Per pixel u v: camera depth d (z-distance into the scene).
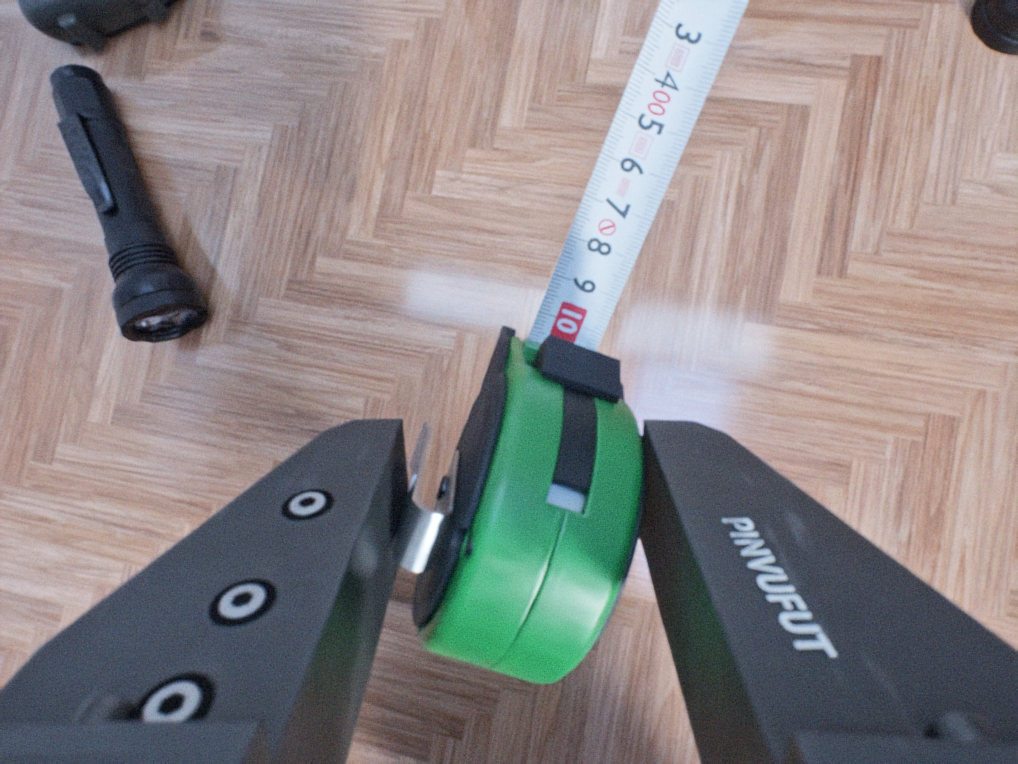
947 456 0.249
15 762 0.055
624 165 0.146
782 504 0.098
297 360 0.292
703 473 0.106
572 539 0.103
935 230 0.258
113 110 0.303
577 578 0.103
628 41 0.285
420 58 0.298
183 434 0.296
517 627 0.105
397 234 0.291
